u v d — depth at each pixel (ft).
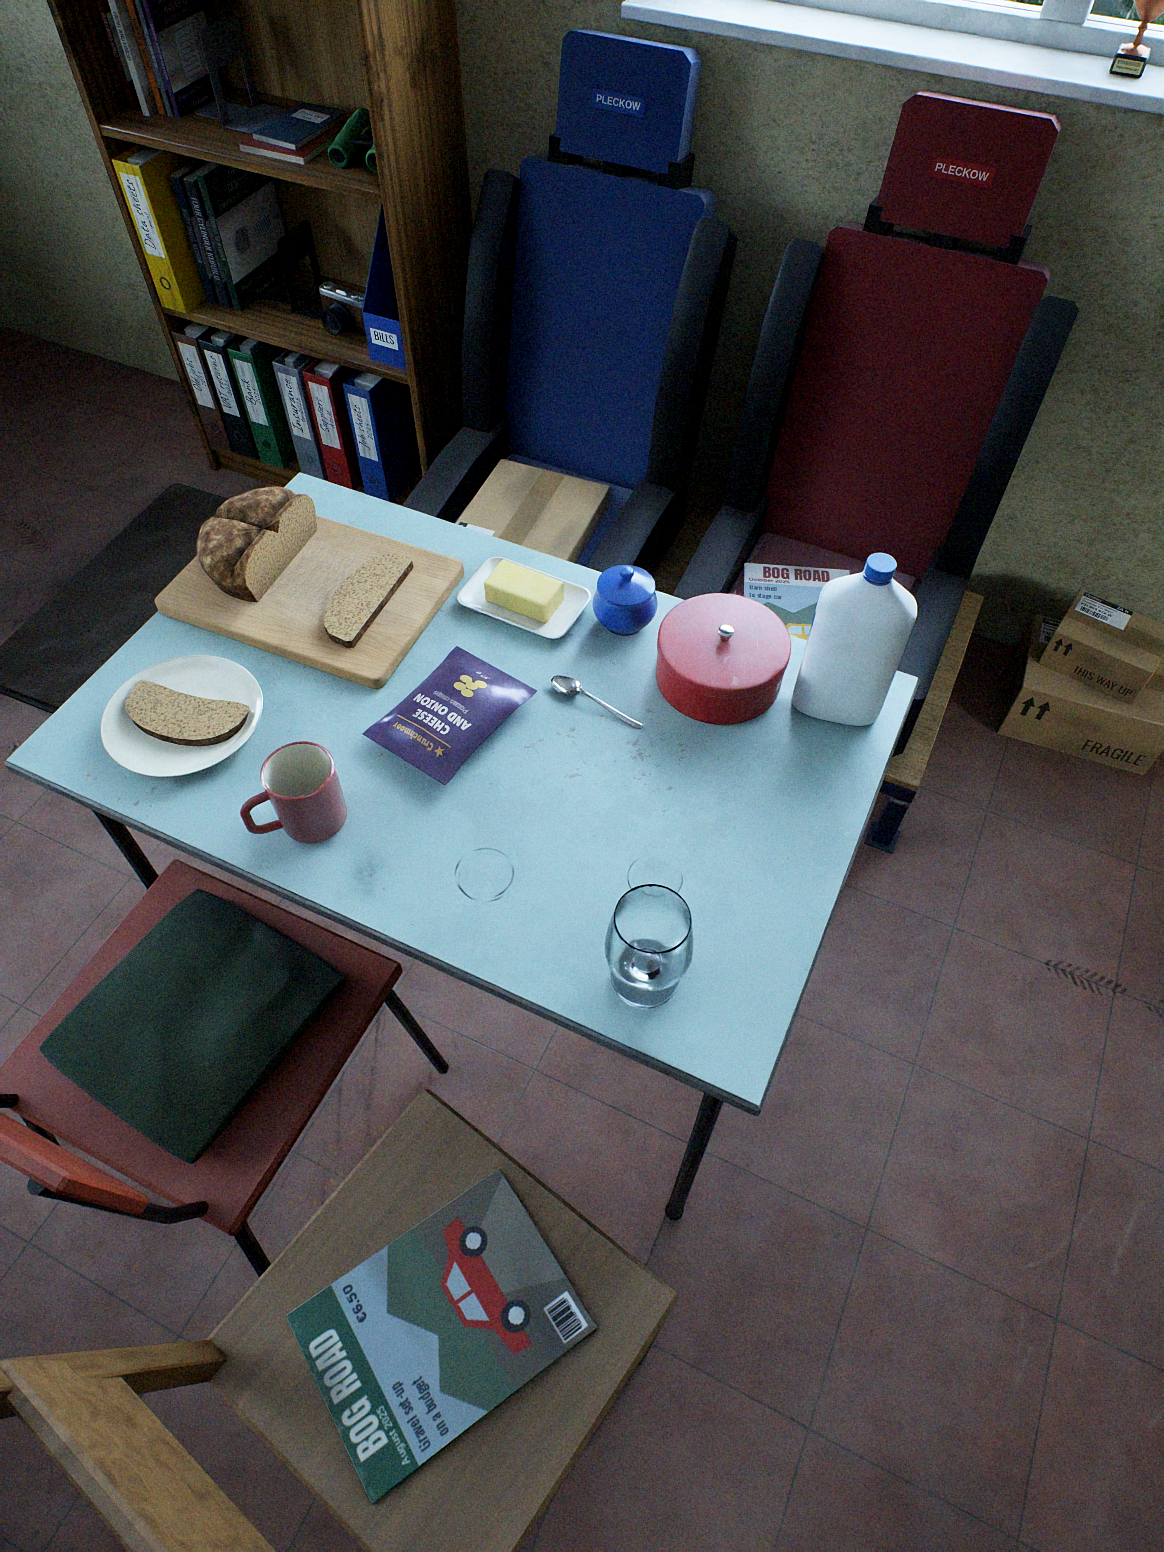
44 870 6.552
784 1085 5.741
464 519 6.633
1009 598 7.462
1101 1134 5.587
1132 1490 4.638
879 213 5.508
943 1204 5.367
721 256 5.844
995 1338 4.998
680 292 5.952
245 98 6.976
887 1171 5.466
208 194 6.979
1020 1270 5.180
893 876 6.553
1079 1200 5.382
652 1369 4.914
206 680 4.316
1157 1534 4.543
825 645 3.898
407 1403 3.559
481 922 3.671
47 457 9.081
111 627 7.767
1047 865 6.607
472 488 7.029
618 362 6.604
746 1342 4.983
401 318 6.790
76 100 7.828
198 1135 4.002
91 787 4.017
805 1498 4.615
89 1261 5.186
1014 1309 5.074
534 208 6.271
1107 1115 5.649
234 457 8.814
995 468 5.721
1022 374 5.440
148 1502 2.471
